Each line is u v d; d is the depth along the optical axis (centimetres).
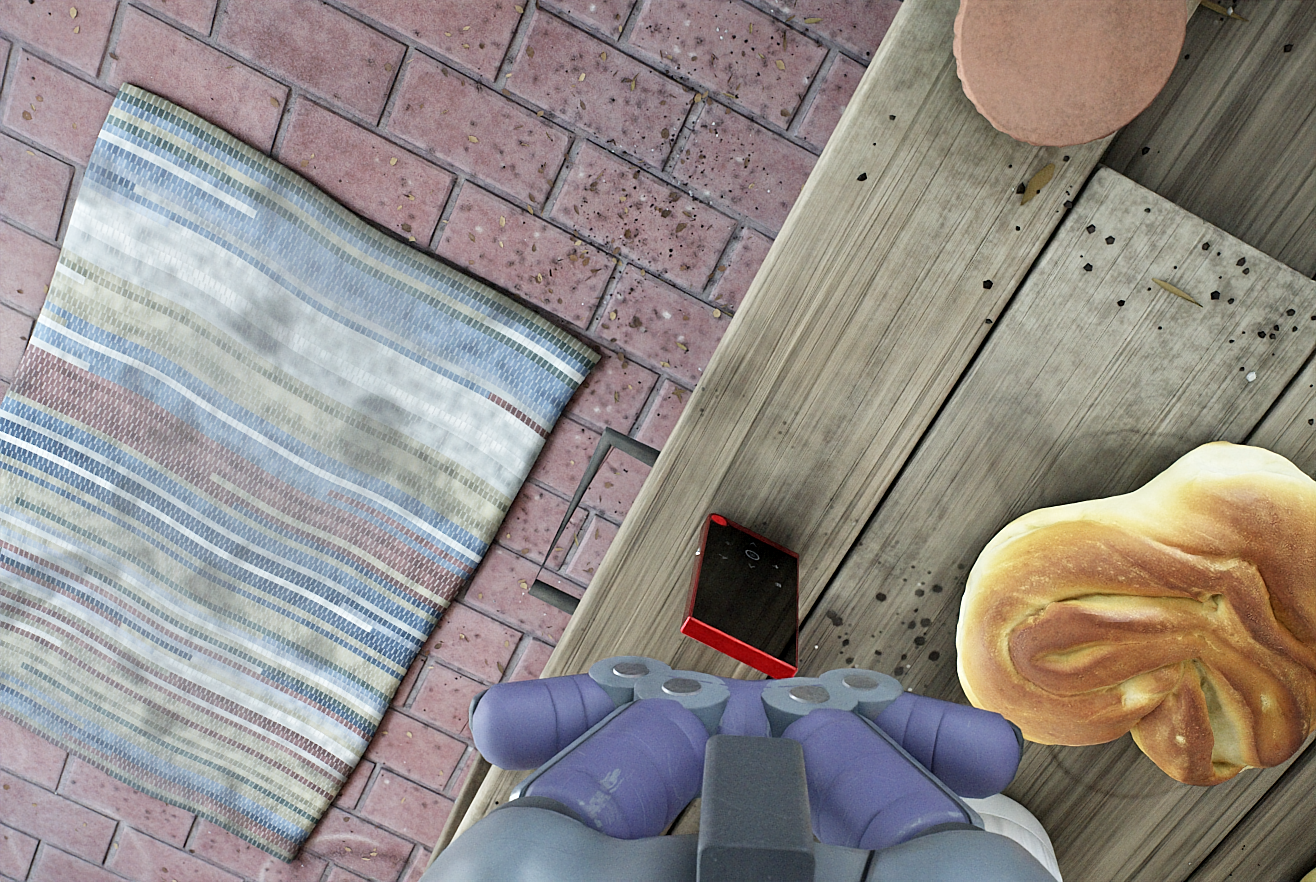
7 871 179.6
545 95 126.0
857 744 21.4
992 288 42.1
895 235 41.7
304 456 145.6
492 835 16.8
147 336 141.3
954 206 41.1
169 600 156.2
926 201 41.1
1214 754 45.1
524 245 132.7
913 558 46.6
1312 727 44.5
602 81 124.8
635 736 21.4
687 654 49.4
